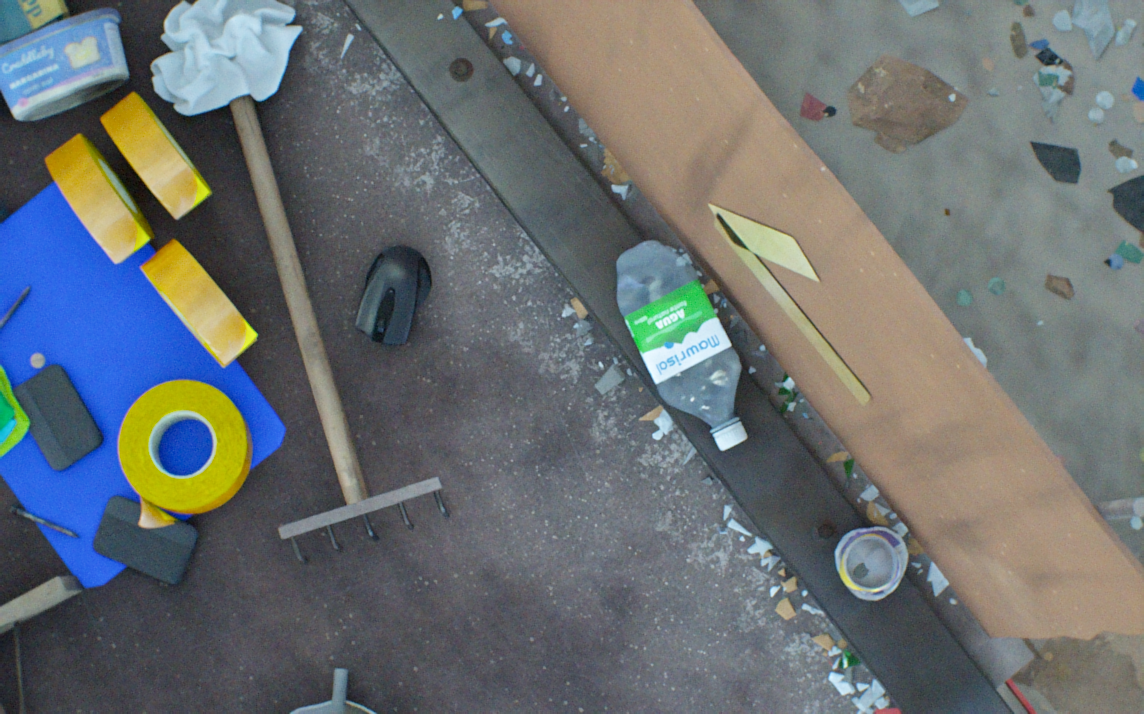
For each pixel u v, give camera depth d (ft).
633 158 6.196
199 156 6.502
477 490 6.401
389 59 6.506
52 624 6.349
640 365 6.328
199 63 6.373
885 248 4.598
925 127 9.320
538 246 6.382
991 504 5.244
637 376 6.440
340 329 6.449
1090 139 9.330
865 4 9.385
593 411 6.428
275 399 6.425
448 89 6.411
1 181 6.490
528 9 6.067
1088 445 9.188
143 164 6.061
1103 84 9.358
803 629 6.364
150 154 6.062
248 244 6.474
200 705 6.327
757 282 5.883
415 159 6.505
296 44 6.540
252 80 6.479
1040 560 5.179
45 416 6.358
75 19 6.189
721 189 5.521
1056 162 9.310
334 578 6.371
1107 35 9.375
